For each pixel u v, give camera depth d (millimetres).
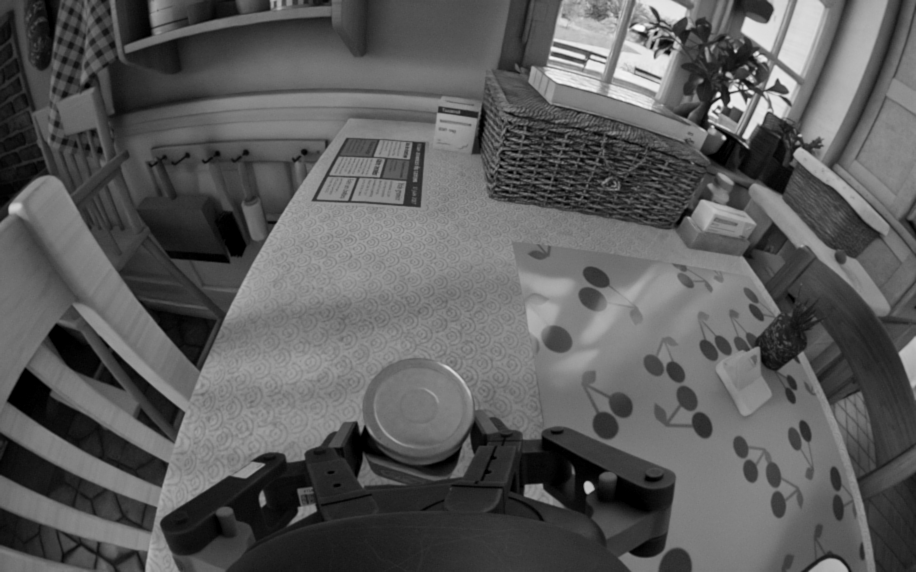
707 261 411
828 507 154
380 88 579
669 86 665
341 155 461
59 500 446
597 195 408
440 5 464
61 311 116
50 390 672
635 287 343
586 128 340
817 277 329
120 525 139
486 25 491
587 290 328
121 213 715
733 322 327
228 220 684
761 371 277
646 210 425
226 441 180
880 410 186
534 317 294
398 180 427
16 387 593
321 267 303
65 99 321
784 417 235
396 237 347
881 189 410
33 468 453
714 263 411
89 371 794
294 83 555
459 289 307
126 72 446
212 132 588
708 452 212
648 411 238
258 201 686
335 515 58
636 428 227
